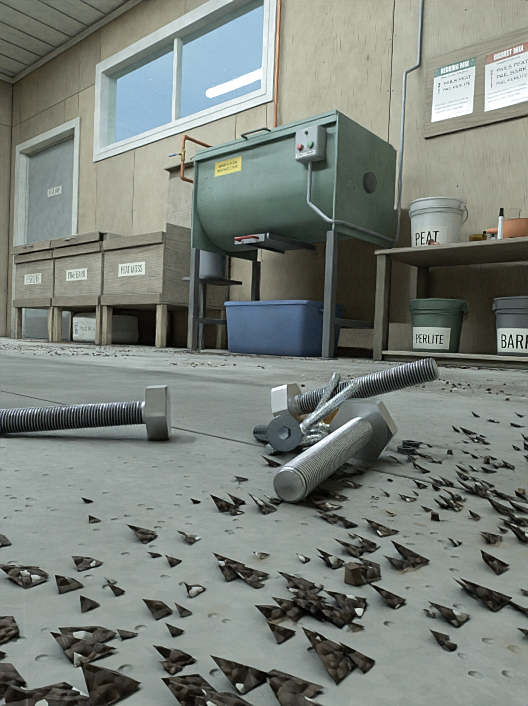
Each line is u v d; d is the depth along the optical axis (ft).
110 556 0.597
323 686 0.385
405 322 9.645
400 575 0.577
